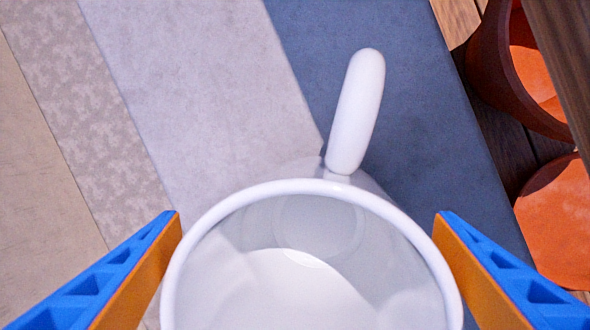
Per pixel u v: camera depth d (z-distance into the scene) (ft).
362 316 0.518
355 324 0.510
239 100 0.684
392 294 0.488
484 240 0.309
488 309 0.263
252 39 0.666
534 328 0.217
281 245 0.679
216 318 0.424
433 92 0.636
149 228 0.341
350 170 0.345
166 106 0.705
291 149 0.683
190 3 0.673
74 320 0.246
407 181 0.662
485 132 1.246
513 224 0.648
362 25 0.638
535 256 1.260
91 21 0.703
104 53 0.710
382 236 0.597
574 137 0.311
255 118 0.684
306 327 0.531
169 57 0.692
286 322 0.532
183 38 0.683
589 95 0.274
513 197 1.260
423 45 0.629
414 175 0.659
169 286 0.323
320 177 0.310
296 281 0.642
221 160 0.704
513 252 0.653
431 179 0.655
